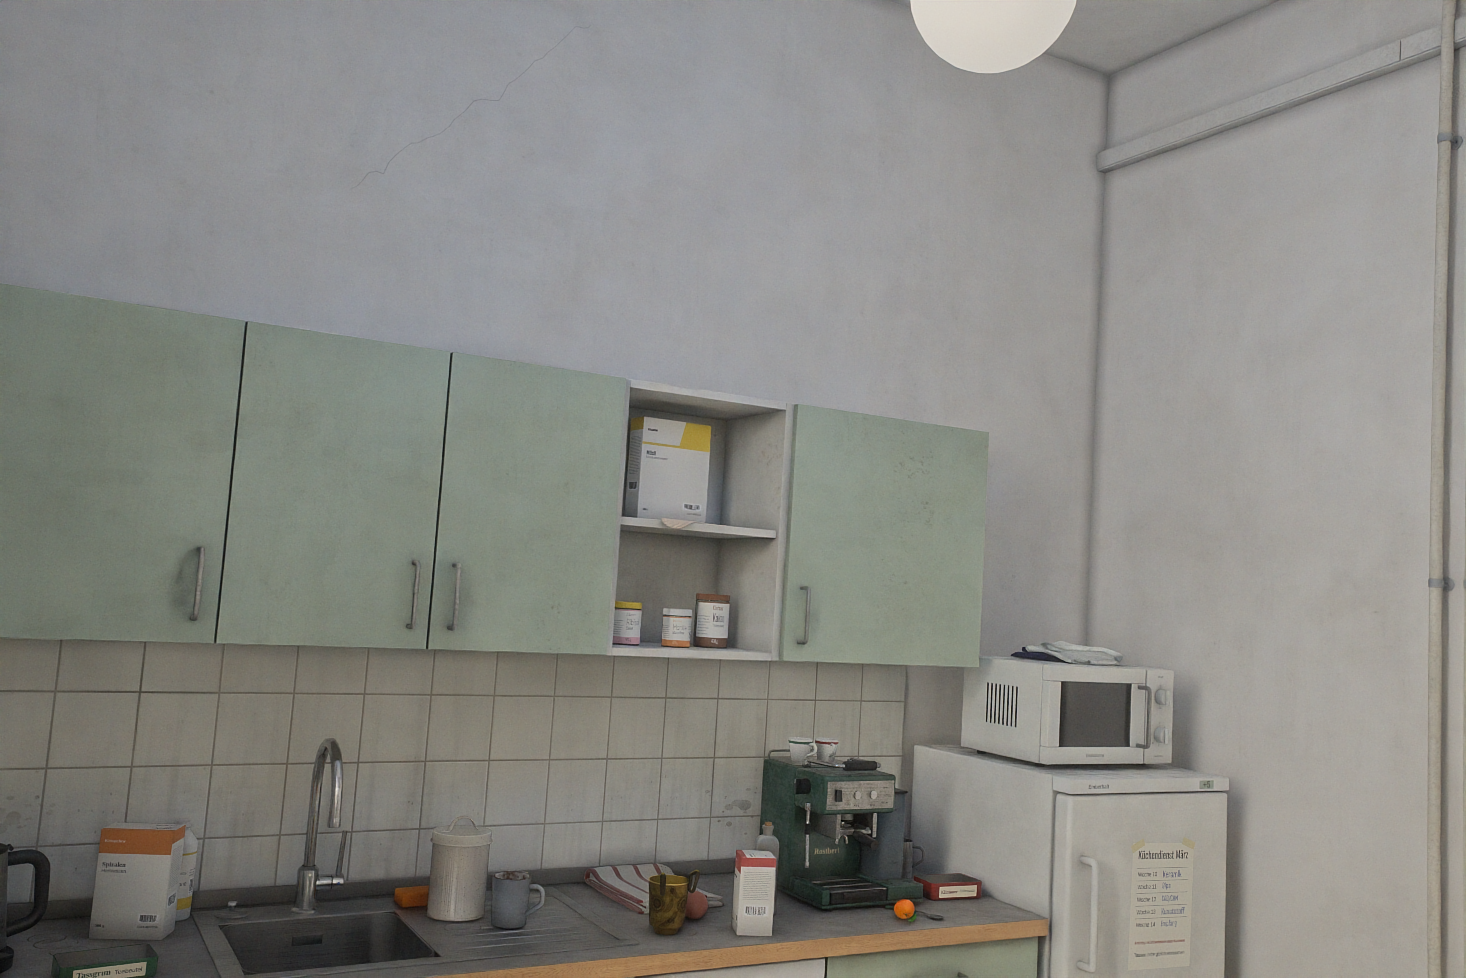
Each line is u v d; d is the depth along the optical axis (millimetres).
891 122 3638
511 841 2974
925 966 2838
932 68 3720
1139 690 3314
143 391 2341
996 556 3758
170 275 2687
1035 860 3077
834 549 3070
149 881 2415
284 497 2452
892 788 3022
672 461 3040
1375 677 3090
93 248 2619
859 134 3581
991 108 3824
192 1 2735
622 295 3197
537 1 3121
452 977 2298
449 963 2358
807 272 3474
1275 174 3483
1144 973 3084
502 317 3039
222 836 2671
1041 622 3832
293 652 2755
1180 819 3169
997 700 3323
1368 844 3068
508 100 3072
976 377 3751
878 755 3496
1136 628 3750
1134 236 3909
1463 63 3056
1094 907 2952
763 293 3402
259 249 2776
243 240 2761
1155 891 3115
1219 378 3576
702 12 3348
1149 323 3821
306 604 2463
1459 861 2881
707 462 3095
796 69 3486
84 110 2624
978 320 3764
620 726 3122
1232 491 3500
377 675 2840
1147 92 3923
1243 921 3347
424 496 2584
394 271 2917
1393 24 3225
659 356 3240
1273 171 3489
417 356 2590
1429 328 3058
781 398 3415
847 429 3104
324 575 2482
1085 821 3015
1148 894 3103
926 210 3686
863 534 3113
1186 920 3161
